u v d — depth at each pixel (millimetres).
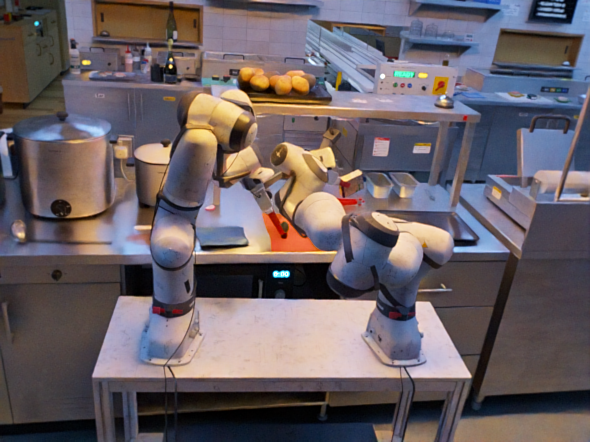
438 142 2594
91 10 4523
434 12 4990
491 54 5251
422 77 3685
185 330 1572
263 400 2313
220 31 4761
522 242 2204
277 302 1873
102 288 1915
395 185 2560
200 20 4692
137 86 4127
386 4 4890
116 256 1858
